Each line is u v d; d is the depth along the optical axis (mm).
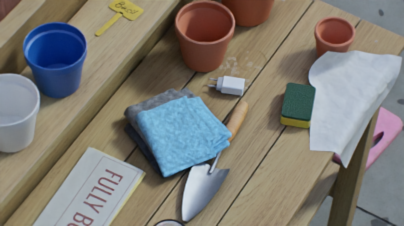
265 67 2521
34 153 1920
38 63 2009
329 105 2457
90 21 2113
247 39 2571
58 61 2033
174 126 2347
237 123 2383
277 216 2276
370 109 2500
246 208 2286
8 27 1962
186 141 2330
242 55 2541
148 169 2338
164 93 2426
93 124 2406
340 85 2494
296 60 2537
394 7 3792
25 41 1952
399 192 3324
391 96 3551
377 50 2564
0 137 1873
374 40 2582
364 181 3344
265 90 2480
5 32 1955
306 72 2516
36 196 2287
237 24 2593
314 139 2400
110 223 2250
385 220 3264
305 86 2449
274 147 2384
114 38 2089
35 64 1999
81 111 1990
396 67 2545
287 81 2498
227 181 2326
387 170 3372
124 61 2066
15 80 1910
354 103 2463
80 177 2307
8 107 1947
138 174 2317
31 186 2293
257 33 2584
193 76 2510
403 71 3617
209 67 2491
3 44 1939
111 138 2384
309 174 2343
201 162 2340
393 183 3343
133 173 2318
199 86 2481
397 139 3446
